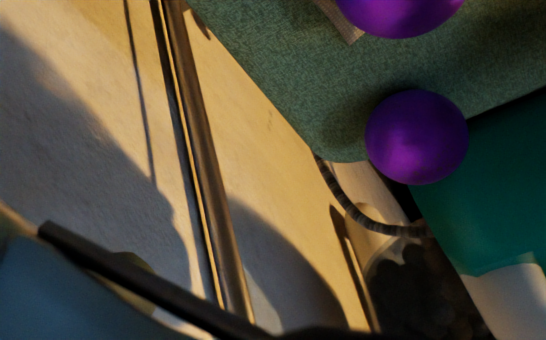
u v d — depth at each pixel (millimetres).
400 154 256
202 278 432
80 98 393
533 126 301
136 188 405
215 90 680
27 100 338
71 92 386
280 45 246
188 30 694
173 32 581
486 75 277
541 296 302
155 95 512
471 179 306
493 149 306
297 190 810
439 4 178
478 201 303
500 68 274
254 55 248
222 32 238
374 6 183
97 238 337
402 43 253
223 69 754
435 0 177
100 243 337
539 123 300
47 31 395
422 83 276
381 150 262
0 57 333
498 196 300
